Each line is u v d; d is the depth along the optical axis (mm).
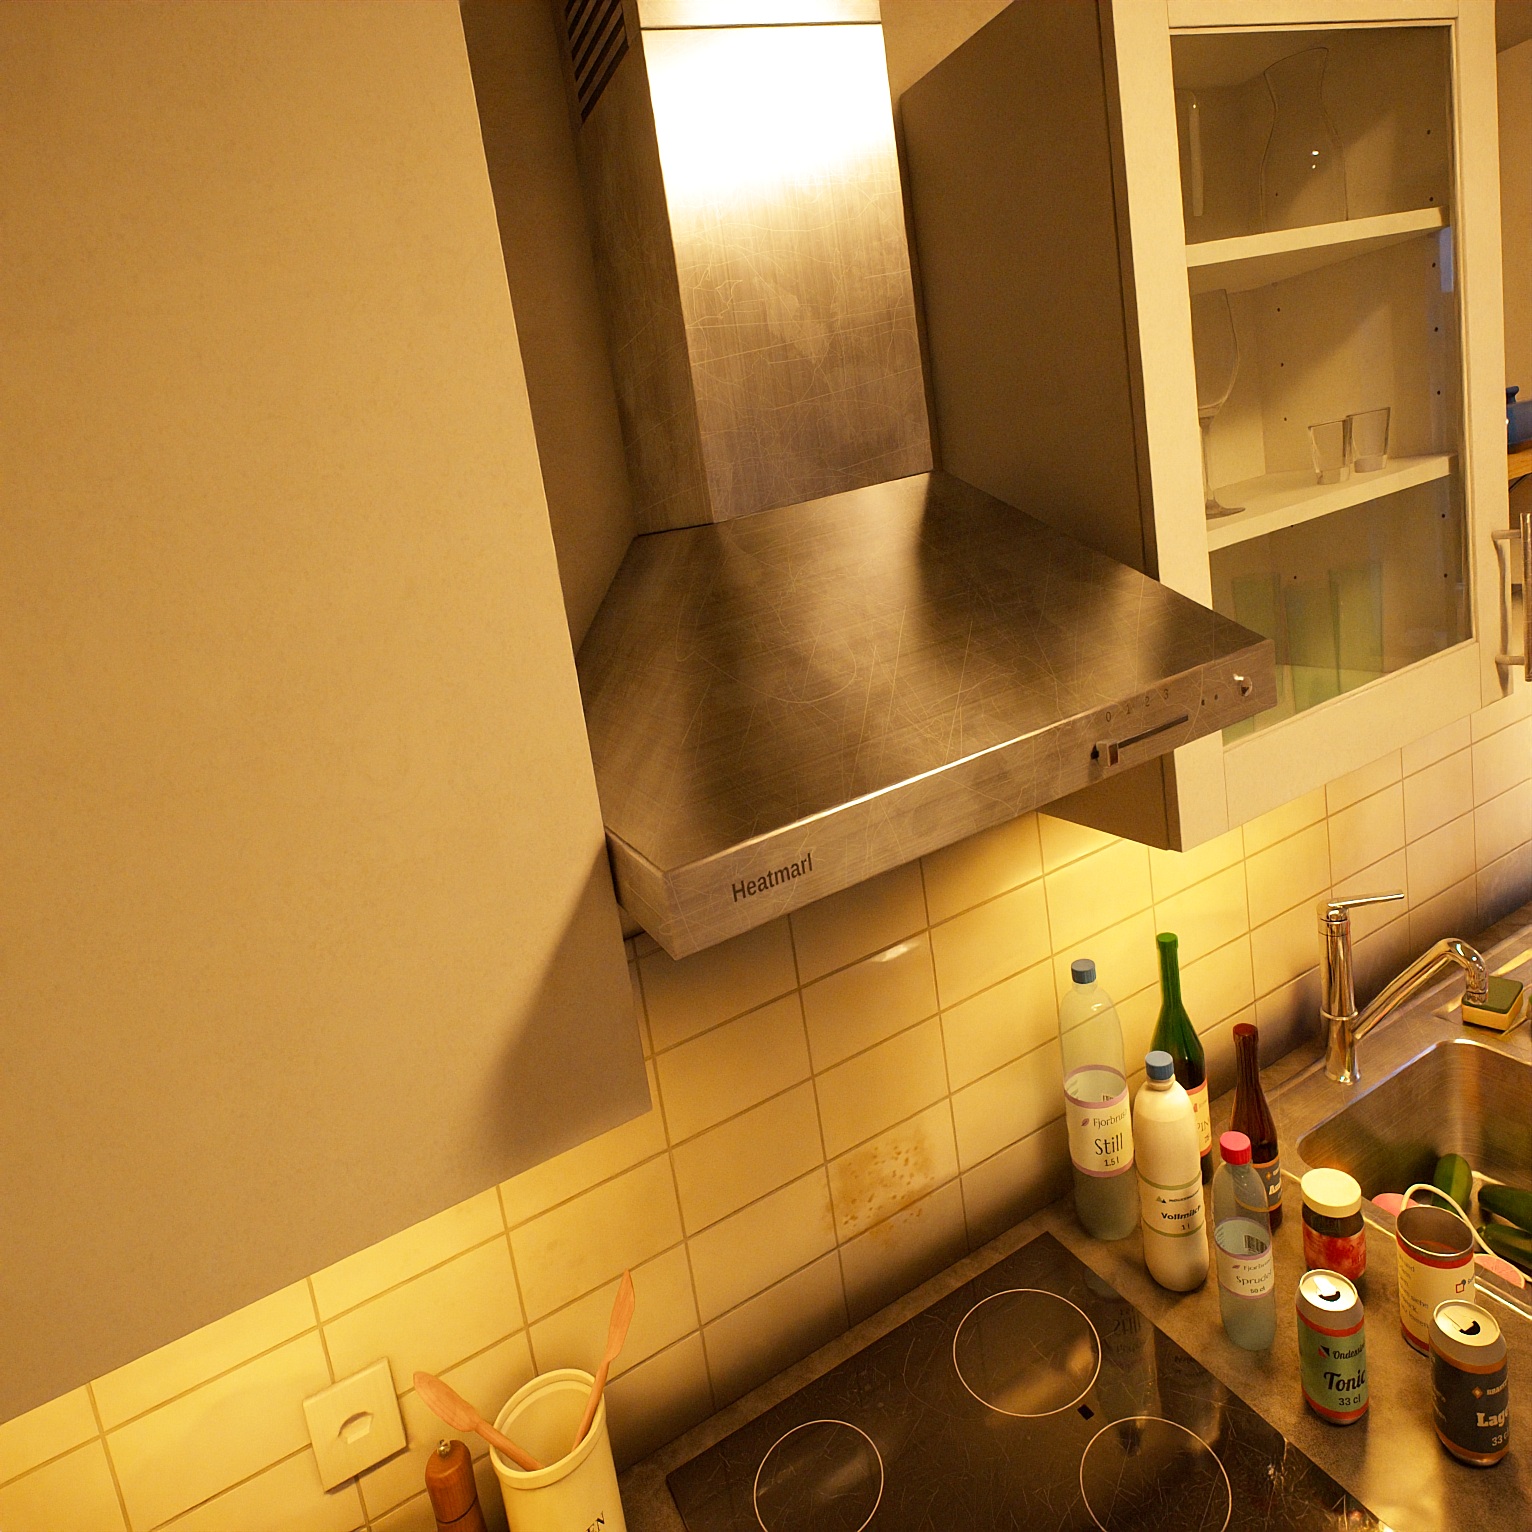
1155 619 898
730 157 897
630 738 840
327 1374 1052
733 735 752
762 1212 1262
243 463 653
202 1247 680
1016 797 785
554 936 768
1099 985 1478
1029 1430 1139
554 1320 1155
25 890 621
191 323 635
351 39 660
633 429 1072
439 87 685
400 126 677
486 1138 758
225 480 650
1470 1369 985
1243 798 1084
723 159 895
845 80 940
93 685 628
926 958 1340
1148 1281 1304
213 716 657
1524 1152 1553
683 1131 1206
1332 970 1548
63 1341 649
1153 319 975
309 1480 1052
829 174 940
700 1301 1235
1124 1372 1182
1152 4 943
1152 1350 1201
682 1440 1232
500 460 722
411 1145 734
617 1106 801
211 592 651
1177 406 997
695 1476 1175
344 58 659
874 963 1305
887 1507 1091
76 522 617
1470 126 1156
